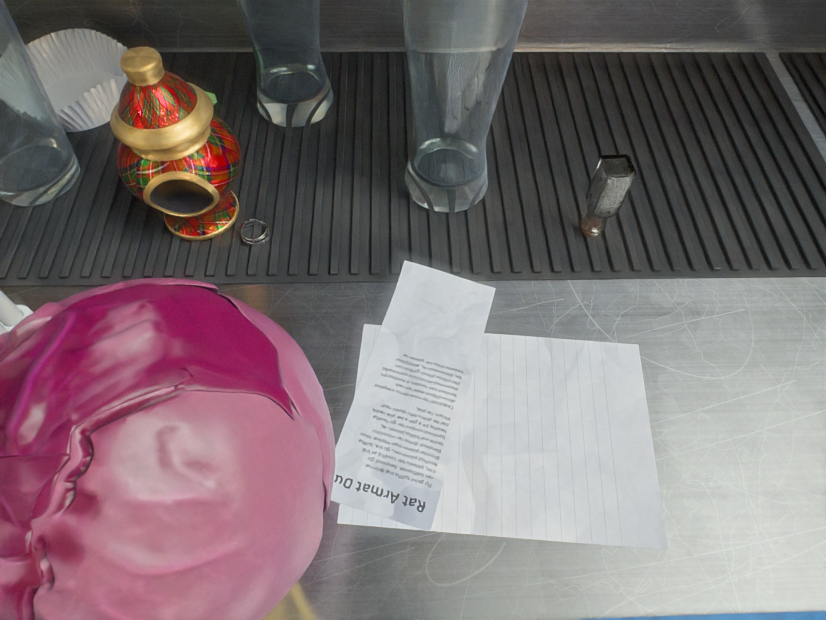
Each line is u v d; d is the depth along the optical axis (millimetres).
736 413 361
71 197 437
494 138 479
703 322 396
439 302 399
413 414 356
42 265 405
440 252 420
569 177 461
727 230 436
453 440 348
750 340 389
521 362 376
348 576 309
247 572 214
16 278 402
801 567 315
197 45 540
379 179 456
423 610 301
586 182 459
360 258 416
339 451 343
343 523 322
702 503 332
